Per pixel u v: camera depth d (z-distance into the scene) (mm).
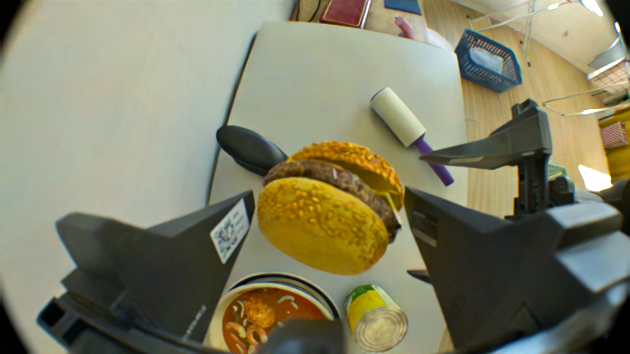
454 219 61
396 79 412
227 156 386
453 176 373
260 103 405
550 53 1593
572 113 1430
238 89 413
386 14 699
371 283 341
